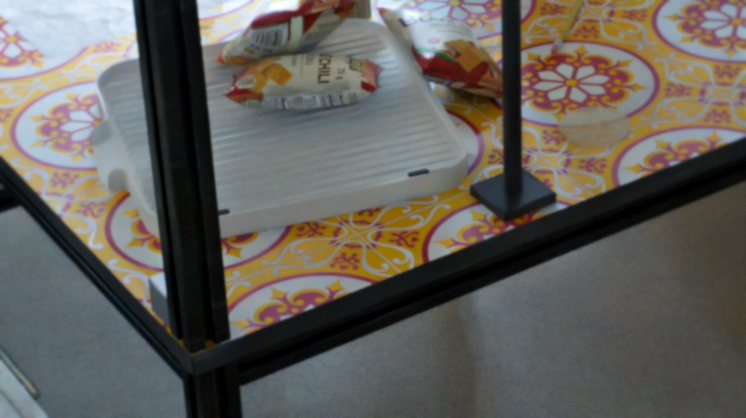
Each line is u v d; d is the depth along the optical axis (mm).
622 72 2255
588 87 2233
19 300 3292
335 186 2078
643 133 2153
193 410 1959
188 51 1736
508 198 2044
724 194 3446
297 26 2161
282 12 2157
